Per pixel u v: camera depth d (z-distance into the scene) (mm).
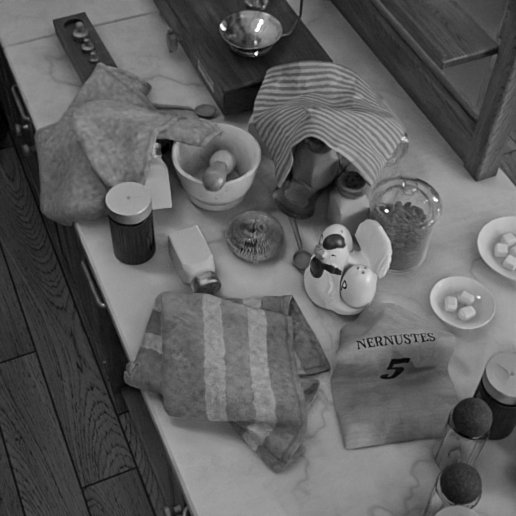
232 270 1224
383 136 1208
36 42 1537
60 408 2114
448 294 1200
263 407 1033
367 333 1082
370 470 1037
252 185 1330
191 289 1200
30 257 2409
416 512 1005
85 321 2278
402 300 1199
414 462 1045
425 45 1193
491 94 1238
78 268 1899
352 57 1537
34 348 2221
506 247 1244
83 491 1981
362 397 1096
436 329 1115
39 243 2442
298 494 1015
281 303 1165
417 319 1144
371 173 1155
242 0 1513
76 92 1455
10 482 1989
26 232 2466
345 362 1067
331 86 1280
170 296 1142
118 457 2037
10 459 2025
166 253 1240
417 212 1224
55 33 1549
